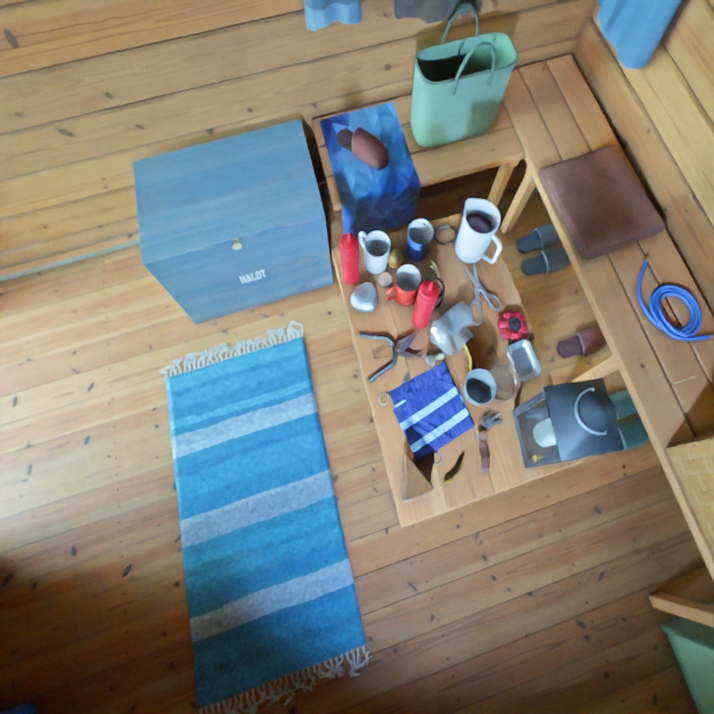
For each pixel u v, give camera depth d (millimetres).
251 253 1596
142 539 1647
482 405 1142
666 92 1464
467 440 1113
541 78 1791
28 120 1402
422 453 1097
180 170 1575
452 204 2132
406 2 1353
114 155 1612
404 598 1587
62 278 1996
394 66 1646
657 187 1586
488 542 1648
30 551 1633
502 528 1663
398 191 1623
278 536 1646
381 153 1610
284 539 1642
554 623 1563
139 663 1520
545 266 2010
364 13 1436
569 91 1769
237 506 1679
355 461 1741
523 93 1765
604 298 1474
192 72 1431
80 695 1490
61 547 1638
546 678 1510
